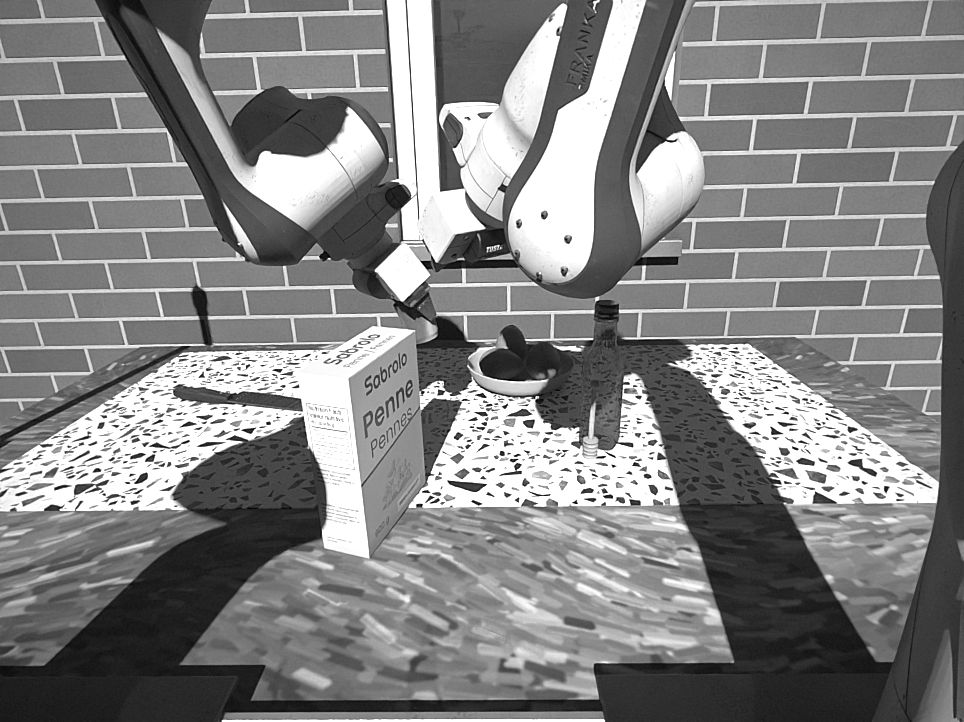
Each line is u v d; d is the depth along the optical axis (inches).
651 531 23.07
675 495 25.35
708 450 29.12
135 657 17.68
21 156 45.10
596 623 18.60
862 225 46.18
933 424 31.51
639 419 32.67
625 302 48.67
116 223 46.85
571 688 16.35
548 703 15.92
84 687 15.55
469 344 46.59
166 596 20.15
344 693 16.34
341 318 49.49
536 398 35.79
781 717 14.33
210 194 18.10
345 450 20.18
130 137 44.50
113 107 43.76
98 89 43.33
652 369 40.19
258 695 16.34
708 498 25.08
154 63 14.79
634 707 14.67
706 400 34.99
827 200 45.52
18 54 42.55
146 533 23.60
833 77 42.42
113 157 45.04
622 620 18.70
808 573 20.61
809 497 25.00
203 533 23.53
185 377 40.51
